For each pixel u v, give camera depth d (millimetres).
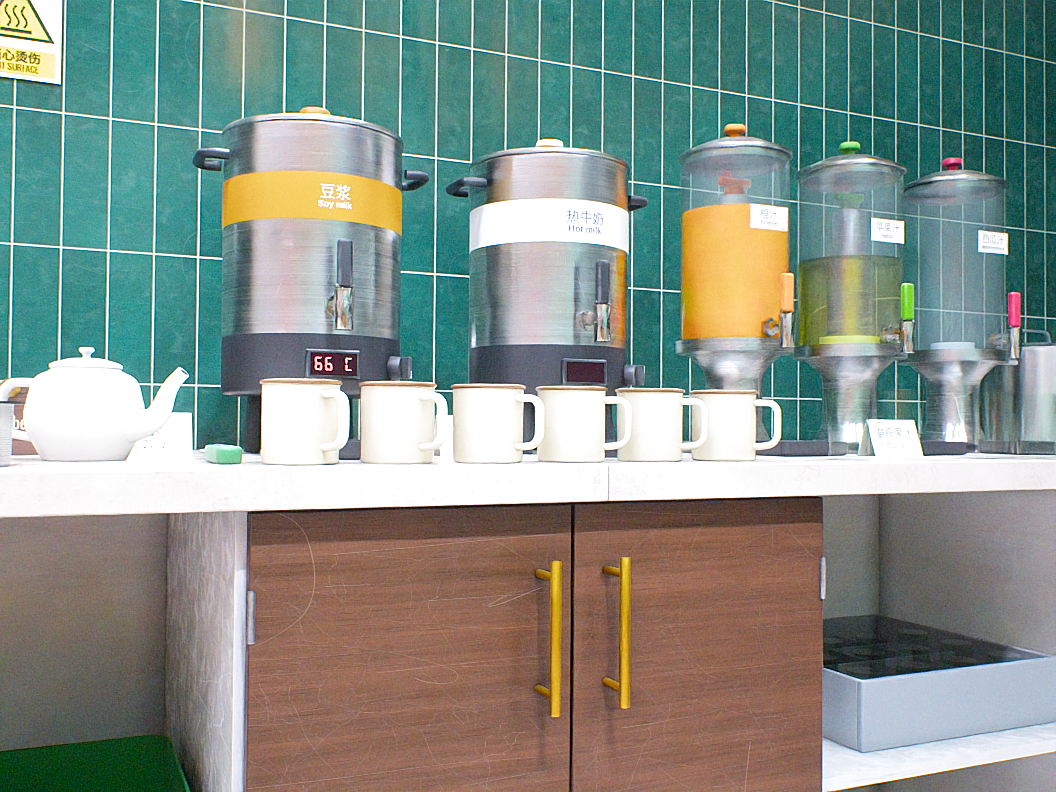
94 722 1538
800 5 2118
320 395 1039
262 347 1310
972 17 2320
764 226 1598
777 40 2092
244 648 1009
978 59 2325
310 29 1695
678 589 1193
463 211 1801
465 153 1805
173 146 1603
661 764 1180
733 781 1220
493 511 1099
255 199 1319
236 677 1005
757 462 1224
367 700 1038
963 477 1342
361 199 1338
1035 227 2392
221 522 1088
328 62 1706
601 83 1920
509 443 1128
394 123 1752
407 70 1763
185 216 1608
